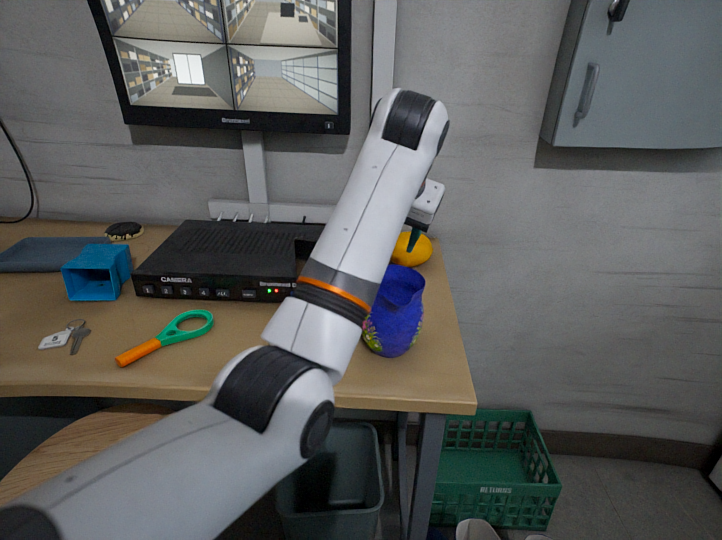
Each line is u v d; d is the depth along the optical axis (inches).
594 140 32.76
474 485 43.06
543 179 37.93
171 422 11.98
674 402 49.99
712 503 51.35
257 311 29.84
